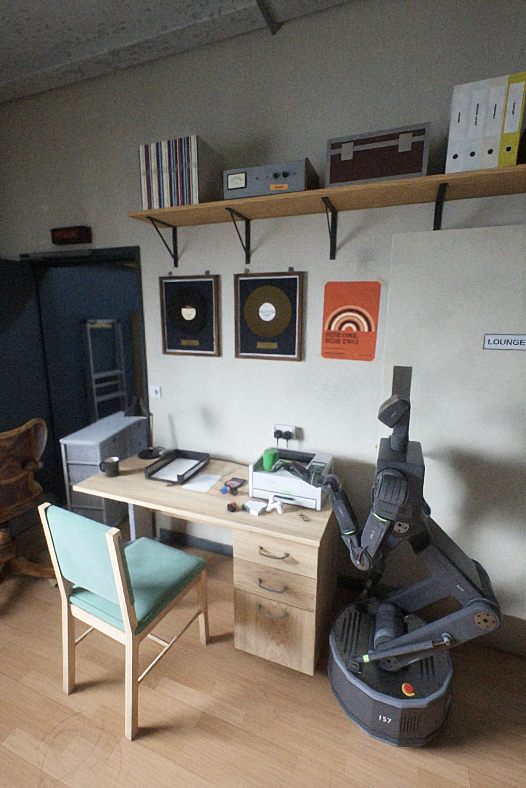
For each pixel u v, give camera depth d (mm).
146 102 2160
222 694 1623
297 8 1720
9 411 2643
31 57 2166
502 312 1575
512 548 1734
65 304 3186
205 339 2294
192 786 1310
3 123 2575
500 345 1598
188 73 2039
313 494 1743
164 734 1469
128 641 1405
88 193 2426
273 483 1814
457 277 1612
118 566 1297
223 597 2178
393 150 1501
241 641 1793
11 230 2735
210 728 1491
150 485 2011
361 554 1340
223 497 1883
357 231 1871
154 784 1315
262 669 1738
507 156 1374
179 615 2046
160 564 1753
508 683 1686
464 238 1576
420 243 1640
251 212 1911
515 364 1593
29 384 2768
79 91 2309
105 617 1467
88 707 1569
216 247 2167
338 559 2252
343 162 1576
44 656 1801
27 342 2729
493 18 1535
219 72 1977
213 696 1615
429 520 1492
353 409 2047
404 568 1944
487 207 1657
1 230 2771
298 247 1994
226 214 1952
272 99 1904
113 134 2278
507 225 1514
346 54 1748
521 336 1565
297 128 1886
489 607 1293
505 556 1751
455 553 1427
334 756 1401
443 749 1428
